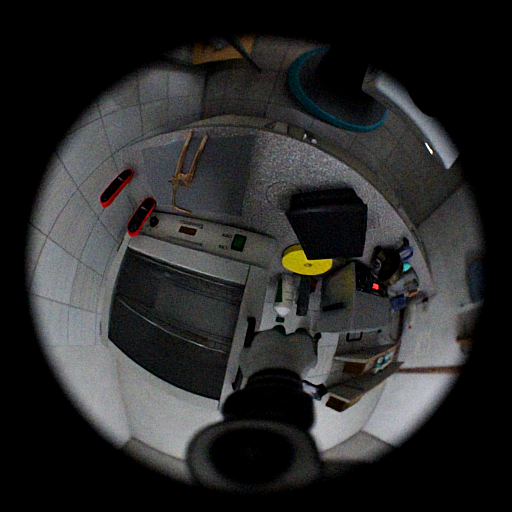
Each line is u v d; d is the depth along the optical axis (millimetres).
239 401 59
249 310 270
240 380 176
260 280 296
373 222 214
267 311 650
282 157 167
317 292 696
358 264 355
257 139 142
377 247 274
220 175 218
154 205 282
